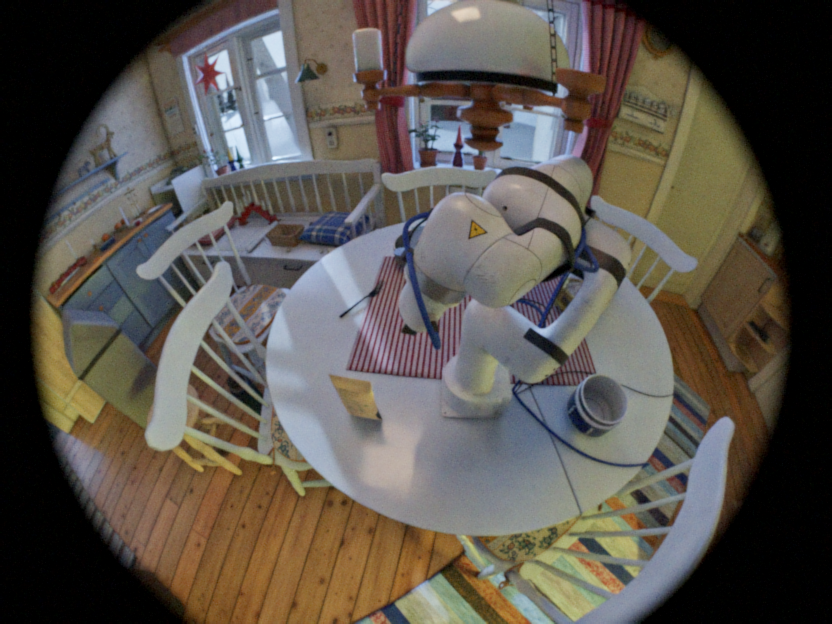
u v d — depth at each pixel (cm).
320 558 86.2
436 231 25.3
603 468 46.0
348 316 80.0
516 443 52.6
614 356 66.2
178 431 43.7
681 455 99.9
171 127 157.6
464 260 24.0
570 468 47.3
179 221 172.4
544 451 50.7
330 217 167.5
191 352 58.4
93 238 123.9
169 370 48.9
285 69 137.9
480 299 24.9
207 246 178.1
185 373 54.0
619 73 86.1
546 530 58.6
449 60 28.3
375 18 95.3
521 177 27.3
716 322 146.7
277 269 168.2
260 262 167.5
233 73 131.3
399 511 44.2
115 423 117.5
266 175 175.1
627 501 91.6
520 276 22.6
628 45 71.2
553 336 34.2
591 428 47.0
